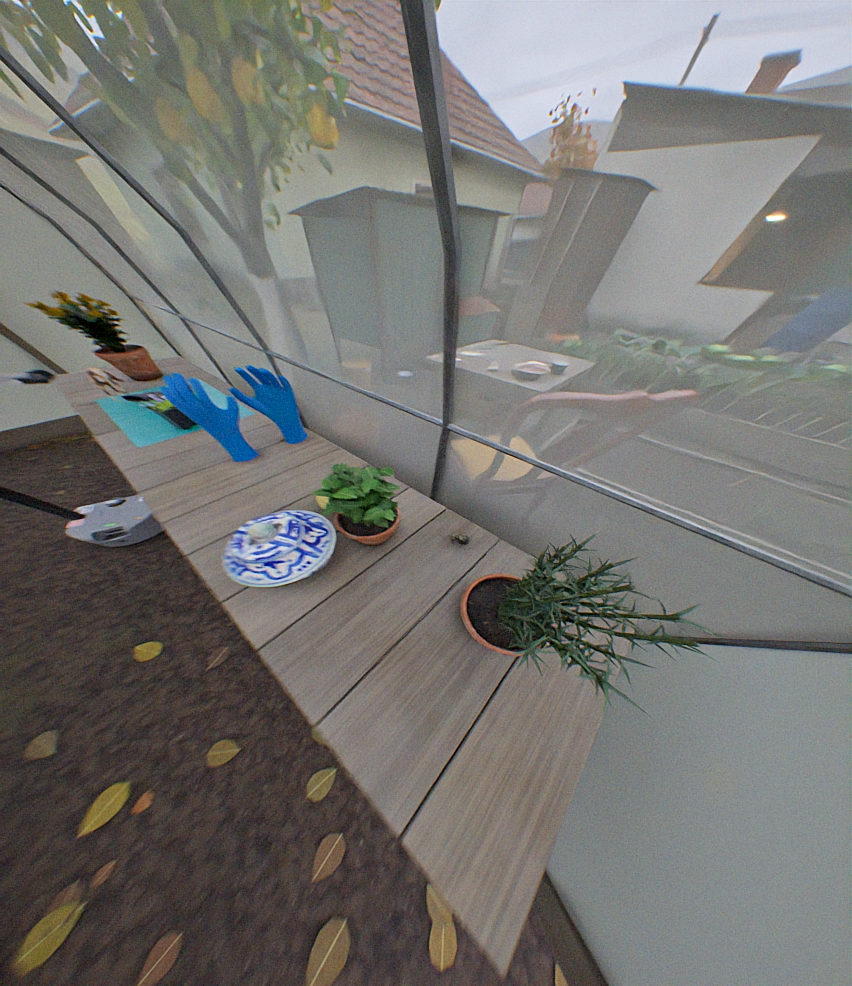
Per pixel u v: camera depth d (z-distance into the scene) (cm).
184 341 158.6
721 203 17.6
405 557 58.0
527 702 40.5
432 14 17.0
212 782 73.7
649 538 50.0
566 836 52.4
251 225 47.0
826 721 37.8
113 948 56.2
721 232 18.7
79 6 27.6
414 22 17.1
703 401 28.0
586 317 28.9
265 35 22.4
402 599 51.2
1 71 45.9
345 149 27.6
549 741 37.4
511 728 38.2
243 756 77.6
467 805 32.8
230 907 60.2
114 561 120.4
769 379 23.6
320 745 80.0
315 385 91.5
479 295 34.8
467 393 51.6
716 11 12.7
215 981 54.2
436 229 31.0
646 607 67.6
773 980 26.9
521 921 27.3
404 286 39.9
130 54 29.4
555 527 65.4
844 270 17.2
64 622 101.2
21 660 91.9
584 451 44.0
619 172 19.0
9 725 80.1
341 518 53.8
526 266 28.8
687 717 52.3
